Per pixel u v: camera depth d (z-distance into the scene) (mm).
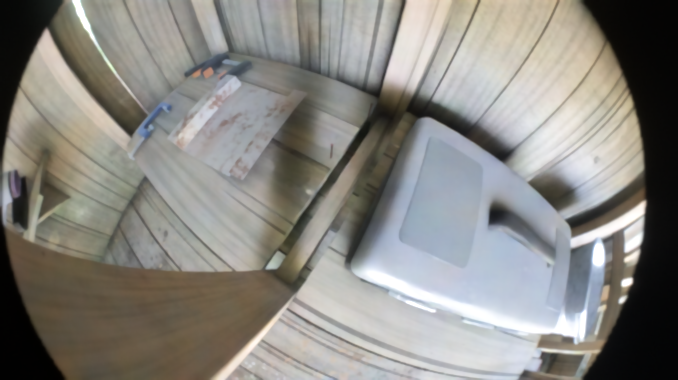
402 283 142
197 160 386
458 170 179
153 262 507
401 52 297
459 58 280
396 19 287
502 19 147
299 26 415
